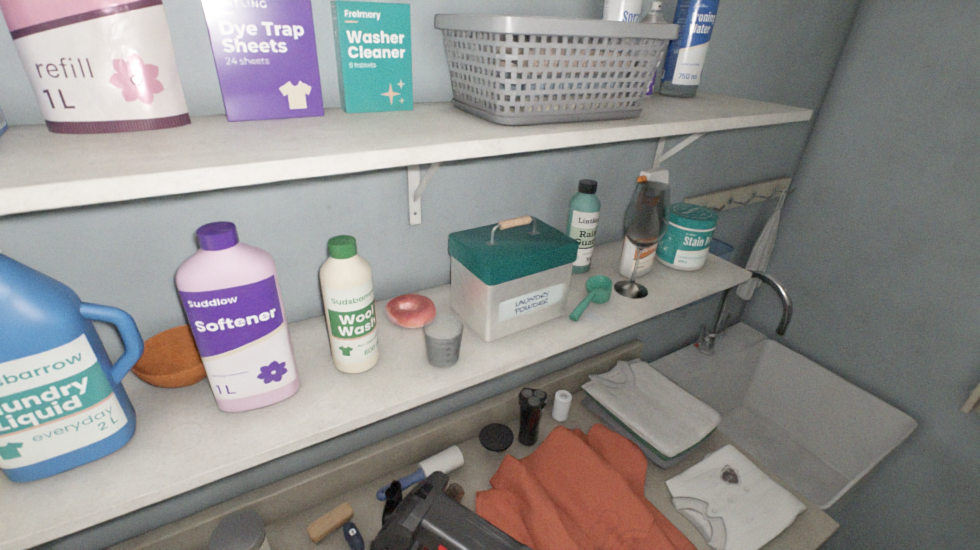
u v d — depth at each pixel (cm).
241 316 54.7
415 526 52.2
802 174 146.3
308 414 61.5
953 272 119.2
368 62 61.6
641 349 140.5
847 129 133.2
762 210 147.3
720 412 168.8
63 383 48.1
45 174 36.5
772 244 151.8
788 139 136.2
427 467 102.9
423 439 107.0
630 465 109.2
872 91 126.2
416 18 68.1
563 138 58.0
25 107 51.0
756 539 94.3
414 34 69.0
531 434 113.1
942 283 121.7
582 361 131.5
